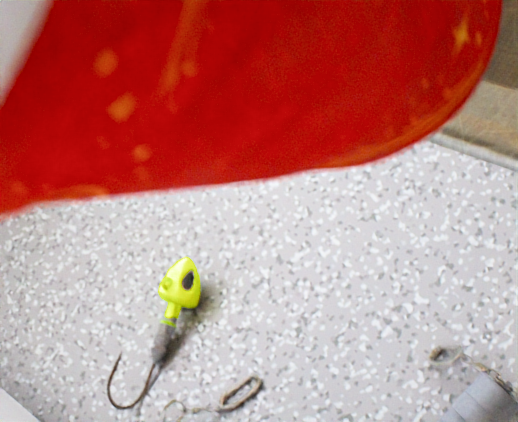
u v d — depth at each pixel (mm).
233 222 527
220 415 465
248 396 459
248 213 524
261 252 504
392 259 456
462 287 426
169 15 80
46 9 65
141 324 525
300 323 467
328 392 437
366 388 427
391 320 438
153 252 549
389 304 444
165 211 561
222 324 494
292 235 499
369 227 473
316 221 494
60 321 561
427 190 465
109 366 522
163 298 505
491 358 399
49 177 88
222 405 464
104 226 583
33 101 72
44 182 89
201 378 483
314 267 480
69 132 82
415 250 451
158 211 564
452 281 430
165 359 503
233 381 471
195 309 509
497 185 443
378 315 444
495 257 424
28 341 567
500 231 429
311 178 512
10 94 69
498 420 362
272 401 452
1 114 70
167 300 504
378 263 459
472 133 461
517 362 391
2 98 68
